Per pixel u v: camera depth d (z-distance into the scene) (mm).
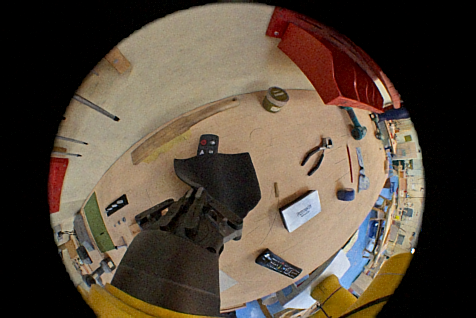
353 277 1802
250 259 306
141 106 150
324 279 364
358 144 326
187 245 57
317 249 330
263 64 158
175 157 269
